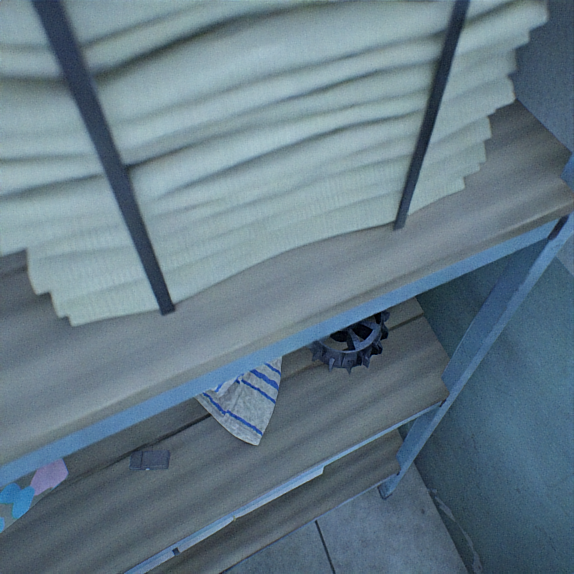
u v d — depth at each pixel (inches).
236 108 11.70
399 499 61.30
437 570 57.35
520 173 20.65
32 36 9.15
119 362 15.71
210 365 16.12
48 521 30.69
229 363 16.81
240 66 11.27
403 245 18.49
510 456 41.19
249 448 33.06
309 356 36.81
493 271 35.95
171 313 16.72
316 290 17.32
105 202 12.62
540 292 31.97
